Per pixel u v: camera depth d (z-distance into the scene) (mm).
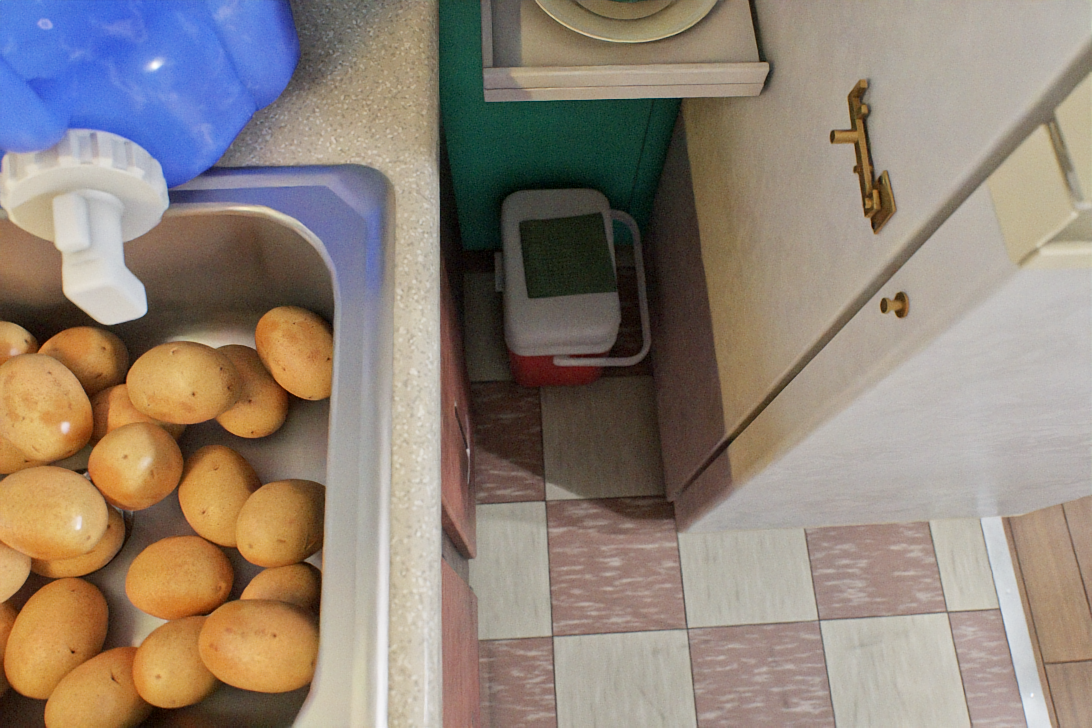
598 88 729
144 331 677
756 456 842
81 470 645
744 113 835
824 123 625
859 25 555
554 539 1369
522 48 741
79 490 531
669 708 1279
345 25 606
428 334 521
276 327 612
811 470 854
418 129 573
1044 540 1394
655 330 1417
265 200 545
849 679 1303
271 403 621
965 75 429
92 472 544
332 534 467
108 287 447
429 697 444
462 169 1302
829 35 608
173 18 452
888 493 1027
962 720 1285
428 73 596
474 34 1019
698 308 1081
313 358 607
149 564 565
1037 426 722
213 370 562
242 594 572
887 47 516
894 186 515
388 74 590
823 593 1350
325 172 551
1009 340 497
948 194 455
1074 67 353
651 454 1428
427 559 470
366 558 460
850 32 570
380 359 503
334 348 510
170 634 518
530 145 1250
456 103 1145
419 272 533
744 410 880
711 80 726
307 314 629
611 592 1340
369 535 464
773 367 775
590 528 1377
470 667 1016
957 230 444
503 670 1291
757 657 1311
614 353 1495
